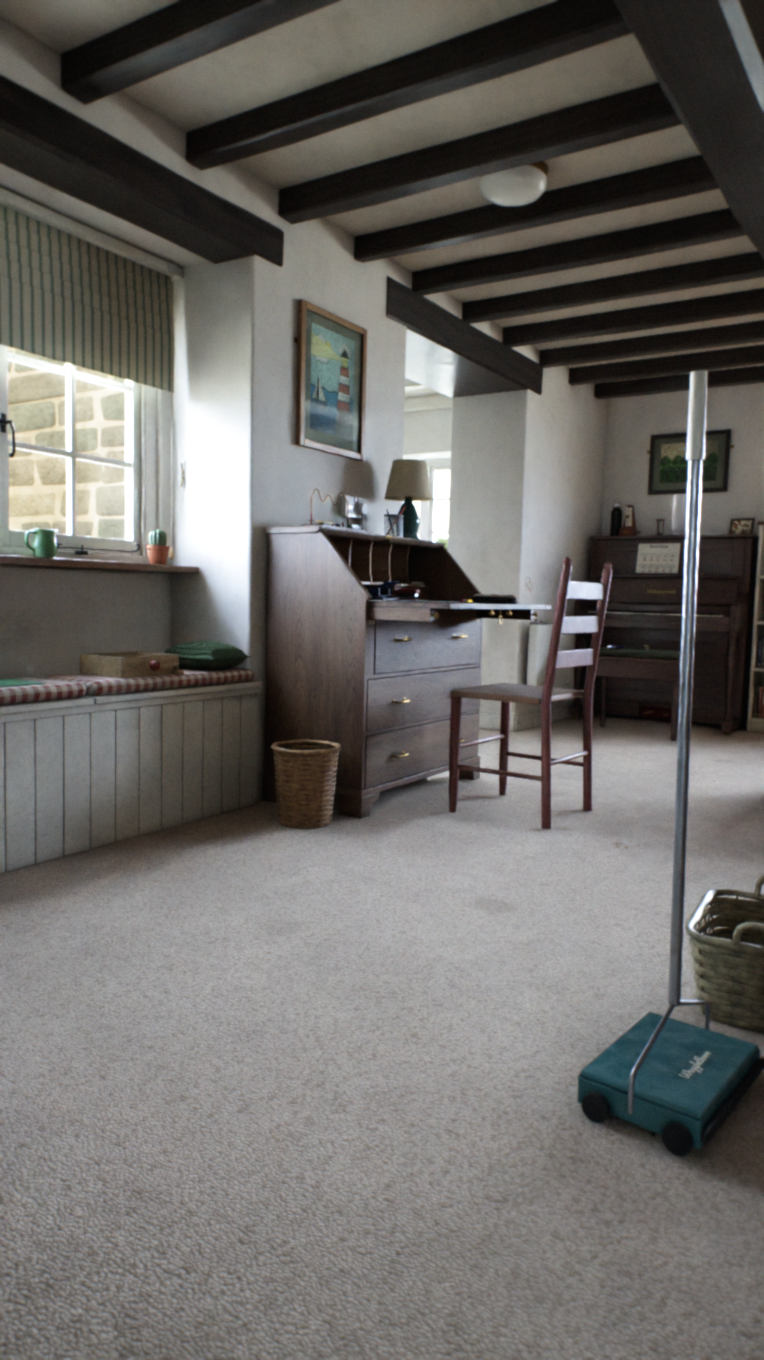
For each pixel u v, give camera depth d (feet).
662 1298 3.363
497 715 17.656
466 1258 3.531
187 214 9.536
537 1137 4.328
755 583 18.751
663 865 8.858
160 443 11.194
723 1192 3.972
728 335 15.466
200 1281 3.380
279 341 10.943
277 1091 4.661
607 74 8.257
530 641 17.478
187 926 6.904
